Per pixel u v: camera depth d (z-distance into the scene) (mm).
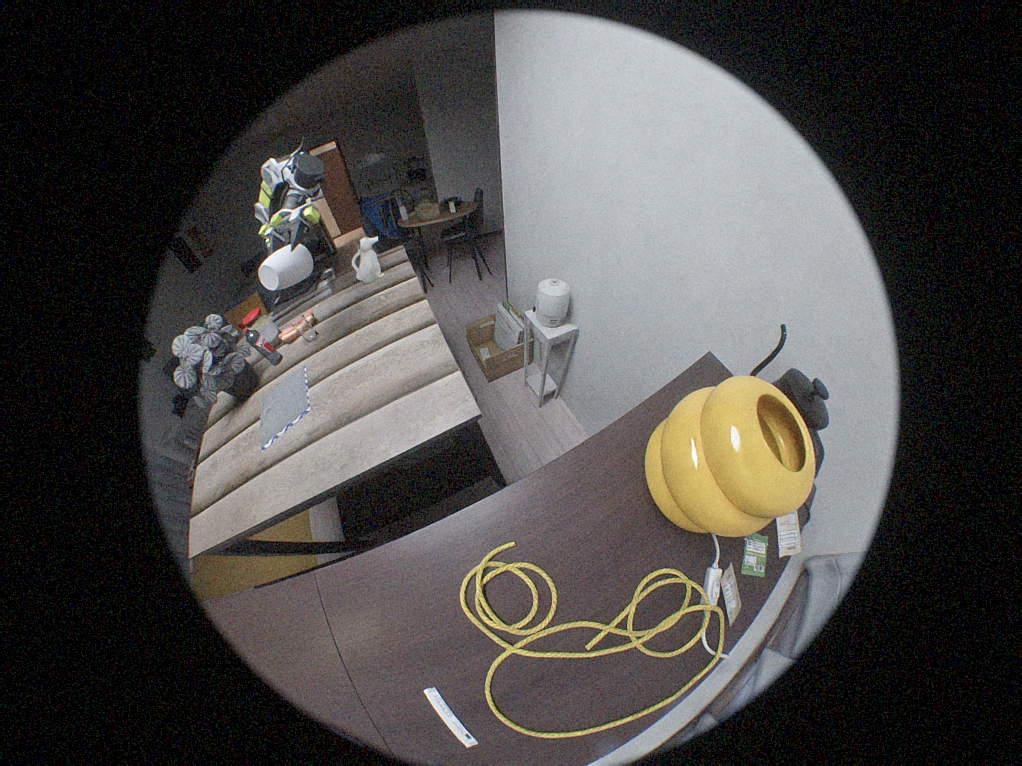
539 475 291
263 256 2261
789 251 181
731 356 372
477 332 1509
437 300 1968
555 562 231
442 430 327
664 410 338
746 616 150
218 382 265
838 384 171
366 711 100
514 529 255
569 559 233
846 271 110
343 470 288
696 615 171
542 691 140
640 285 524
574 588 213
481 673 154
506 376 1472
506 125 552
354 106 1396
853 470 151
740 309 313
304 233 269
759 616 164
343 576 206
